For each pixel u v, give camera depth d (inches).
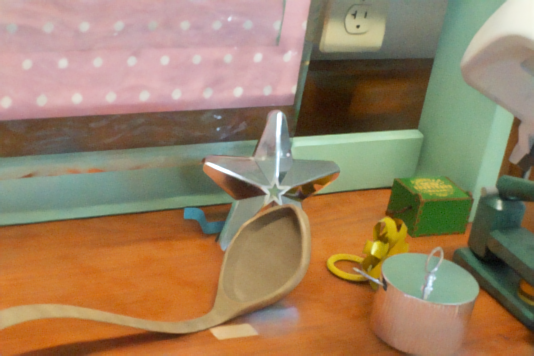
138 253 38.41
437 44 50.82
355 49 44.59
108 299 35.35
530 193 39.15
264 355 34.07
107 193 39.93
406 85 49.01
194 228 40.84
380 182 46.84
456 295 35.39
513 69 26.94
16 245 37.34
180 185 41.48
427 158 47.09
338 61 47.94
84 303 34.87
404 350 35.38
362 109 48.62
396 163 46.85
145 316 34.86
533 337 37.91
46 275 35.96
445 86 45.82
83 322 33.88
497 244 40.06
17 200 38.09
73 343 32.76
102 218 40.24
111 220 40.23
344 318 36.93
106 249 38.25
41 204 38.67
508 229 40.58
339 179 45.54
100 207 40.03
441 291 35.58
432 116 46.63
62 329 33.32
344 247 41.61
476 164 44.63
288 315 36.48
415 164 47.47
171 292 36.46
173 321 34.89
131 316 34.70
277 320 36.07
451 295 35.36
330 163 39.90
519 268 38.99
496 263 41.35
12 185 37.74
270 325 35.72
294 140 43.77
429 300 34.62
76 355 32.23
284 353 34.37
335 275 39.47
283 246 36.03
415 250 42.42
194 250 39.33
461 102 45.10
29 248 37.32
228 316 35.13
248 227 36.52
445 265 37.09
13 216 38.27
